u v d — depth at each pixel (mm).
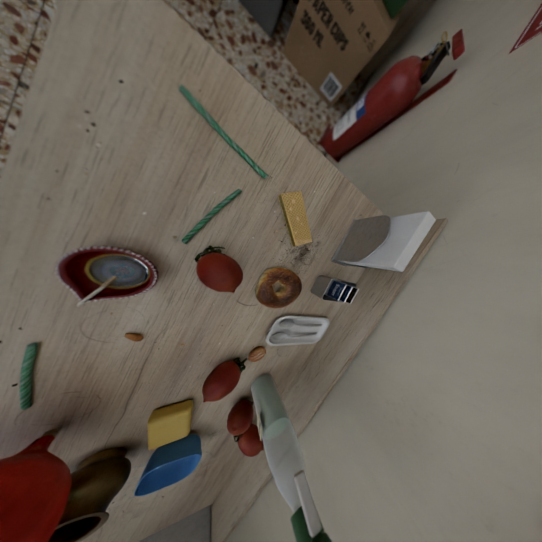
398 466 220
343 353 319
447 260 273
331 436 305
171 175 162
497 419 176
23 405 173
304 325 322
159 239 177
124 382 218
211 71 148
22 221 132
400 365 265
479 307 221
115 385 214
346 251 279
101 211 150
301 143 206
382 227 233
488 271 228
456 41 364
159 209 168
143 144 146
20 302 149
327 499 269
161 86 139
